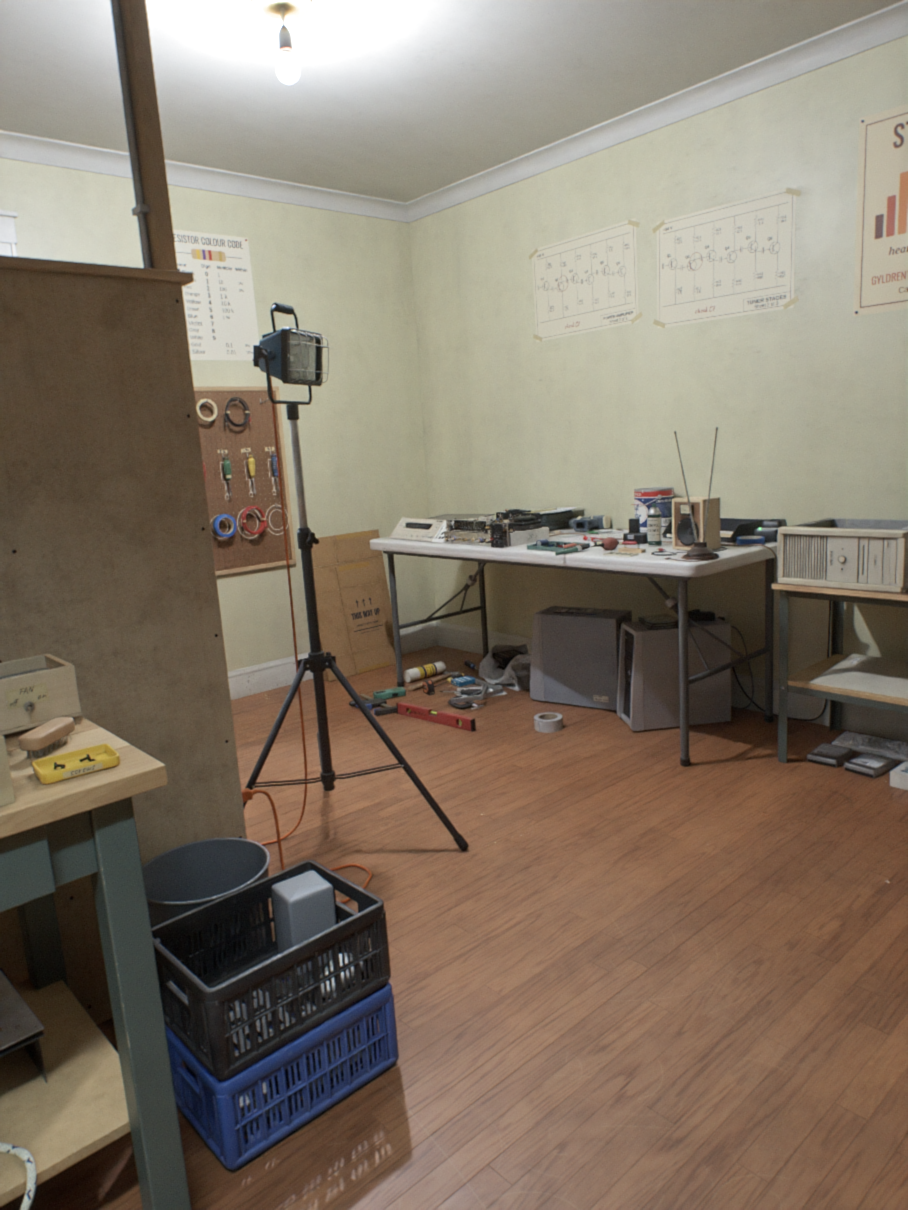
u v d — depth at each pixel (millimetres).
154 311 1719
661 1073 1559
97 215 3521
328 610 4384
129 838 1160
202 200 3813
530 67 2937
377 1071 1581
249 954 1661
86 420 1651
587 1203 1304
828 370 3065
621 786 2838
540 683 3779
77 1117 1276
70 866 1120
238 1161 1394
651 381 3625
